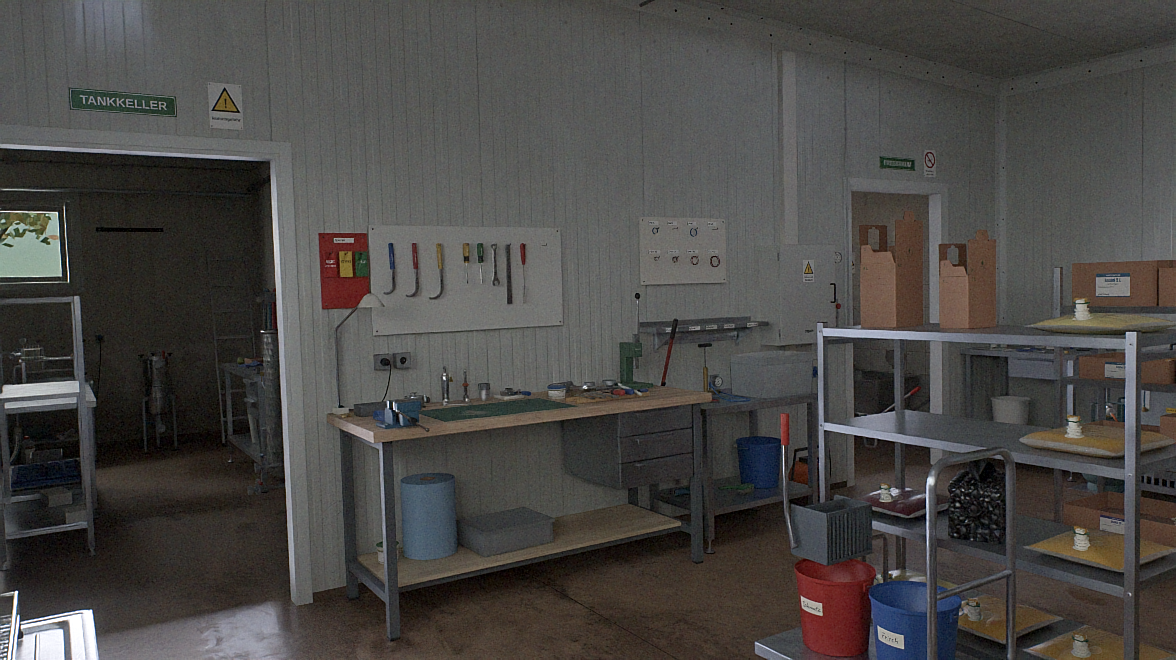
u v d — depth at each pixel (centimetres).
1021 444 289.0
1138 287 420.9
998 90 688.2
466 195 446.3
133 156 831.3
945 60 627.9
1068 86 643.2
